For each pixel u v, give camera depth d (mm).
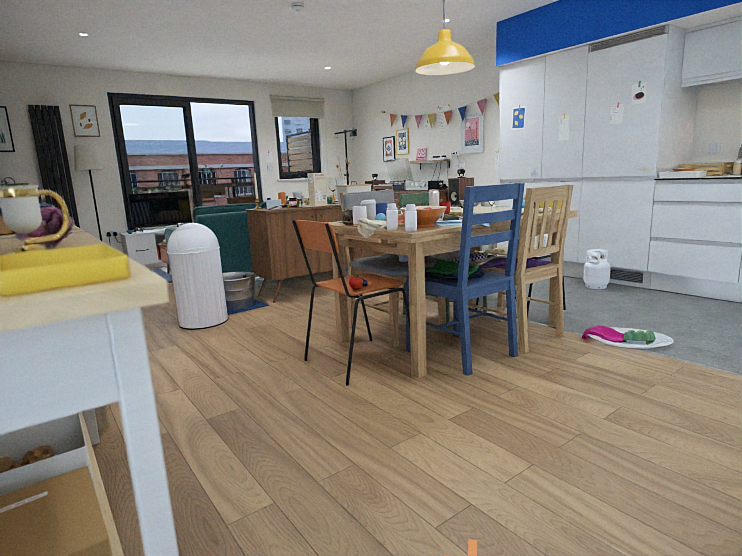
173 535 688
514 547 1287
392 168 7138
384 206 2857
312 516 1439
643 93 3603
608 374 2324
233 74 6151
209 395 2289
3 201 806
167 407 2185
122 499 1556
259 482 1612
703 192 3392
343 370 2514
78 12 3745
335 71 6241
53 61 5142
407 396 2188
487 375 2373
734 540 1277
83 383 593
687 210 3492
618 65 3715
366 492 1537
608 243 4007
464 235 2245
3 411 547
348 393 2244
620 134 3786
